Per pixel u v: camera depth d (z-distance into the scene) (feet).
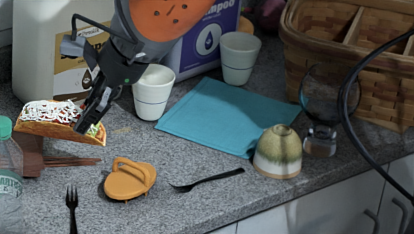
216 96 7.594
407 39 7.856
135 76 6.157
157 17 5.791
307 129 7.353
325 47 7.230
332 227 7.440
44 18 6.946
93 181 6.818
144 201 6.683
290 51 7.419
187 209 6.640
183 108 7.462
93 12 7.059
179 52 7.576
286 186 6.856
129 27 5.882
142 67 6.121
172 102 7.541
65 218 6.528
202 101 7.538
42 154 7.015
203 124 7.316
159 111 7.288
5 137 5.924
